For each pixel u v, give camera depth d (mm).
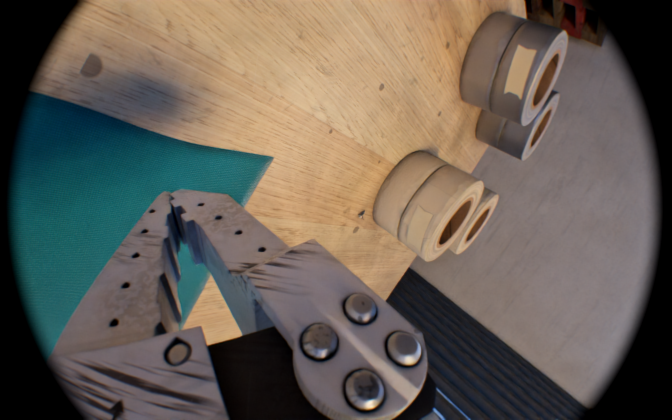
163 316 57
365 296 52
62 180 149
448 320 1504
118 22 130
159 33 147
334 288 54
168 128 179
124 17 130
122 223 189
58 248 164
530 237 1639
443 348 1192
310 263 58
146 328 51
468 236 573
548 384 1410
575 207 1513
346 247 440
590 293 1413
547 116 513
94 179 162
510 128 486
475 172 1876
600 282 1390
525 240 1654
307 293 52
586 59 1522
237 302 69
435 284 1941
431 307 1555
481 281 1773
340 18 220
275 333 53
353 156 329
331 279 56
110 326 50
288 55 209
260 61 197
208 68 176
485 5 344
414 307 1502
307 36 210
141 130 168
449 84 388
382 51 270
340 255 441
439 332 1316
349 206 382
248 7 171
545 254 1580
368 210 424
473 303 1783
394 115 340
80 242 174
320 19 209
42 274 163
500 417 926
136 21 136
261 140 234
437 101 391
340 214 377
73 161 149
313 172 297
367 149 340
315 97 247
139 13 134
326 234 381
